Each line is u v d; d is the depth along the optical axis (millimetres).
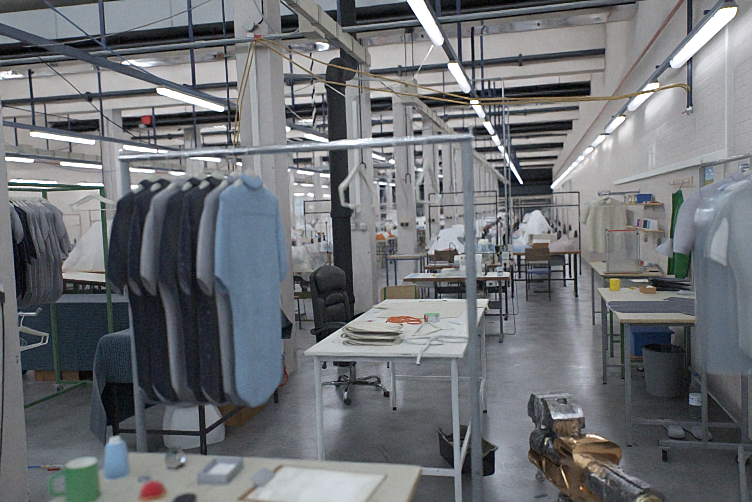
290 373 6507
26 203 5635
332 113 6576
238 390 2069
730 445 3878
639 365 5652
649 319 4146
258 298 2212
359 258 9856
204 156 2216
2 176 3056
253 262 2190
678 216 3007
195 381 2155
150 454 2018
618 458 3084
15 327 3109
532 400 3601
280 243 2412
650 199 7466
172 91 7889
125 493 1741
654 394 5336
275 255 2377
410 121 13228
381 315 4396
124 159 2279
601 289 5630
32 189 5821
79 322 6446
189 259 2005
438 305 4756
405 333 3752
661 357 5255
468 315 2053
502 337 7673
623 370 5859
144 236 1995
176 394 2255
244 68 6243
